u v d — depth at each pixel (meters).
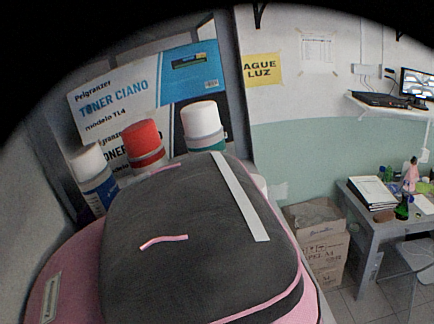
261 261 0.175
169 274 0.169
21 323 0.307
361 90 1.195
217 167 0.228
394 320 2.067
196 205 0.198
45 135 0.332
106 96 0.400
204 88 0.480
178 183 0.219
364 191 1.602
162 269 0.171
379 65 1.023
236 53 0.342
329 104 1.271
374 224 1.541
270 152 1.497
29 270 0.344
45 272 0.251
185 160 0.244
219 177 0.218
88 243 0.256
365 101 1.090
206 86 0.476
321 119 1.356
